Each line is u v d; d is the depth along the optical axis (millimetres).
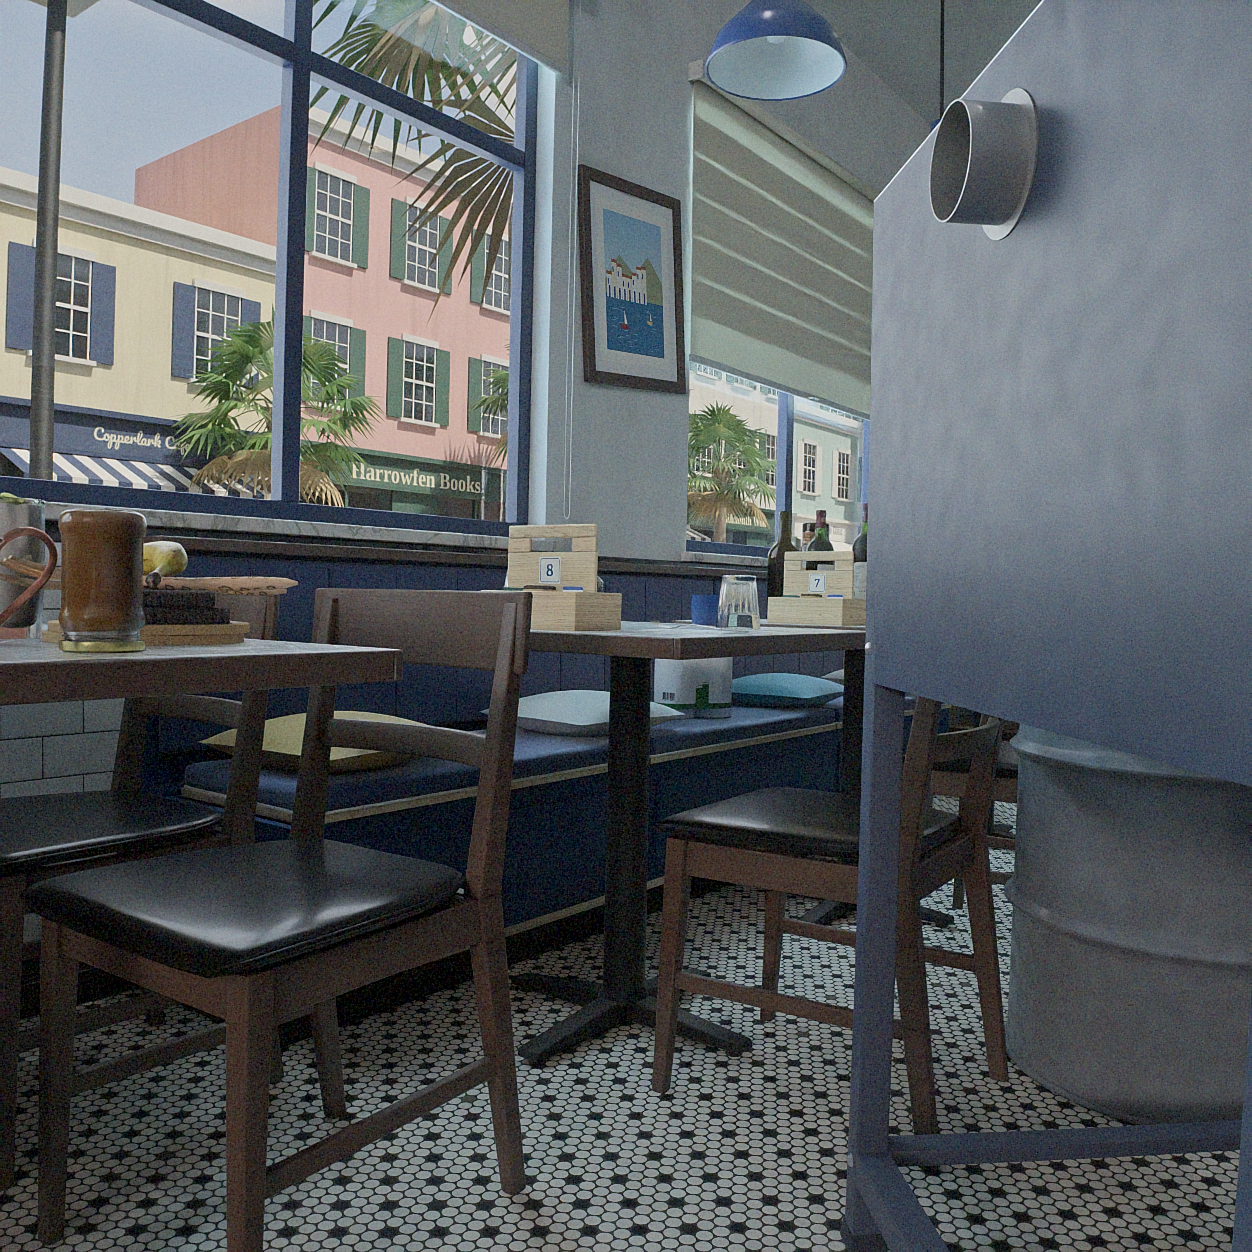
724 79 2500
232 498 2354
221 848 1463
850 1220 1331
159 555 1112
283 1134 1584
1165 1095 1634
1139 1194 1452
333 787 1888
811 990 2242
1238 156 605
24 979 1963
